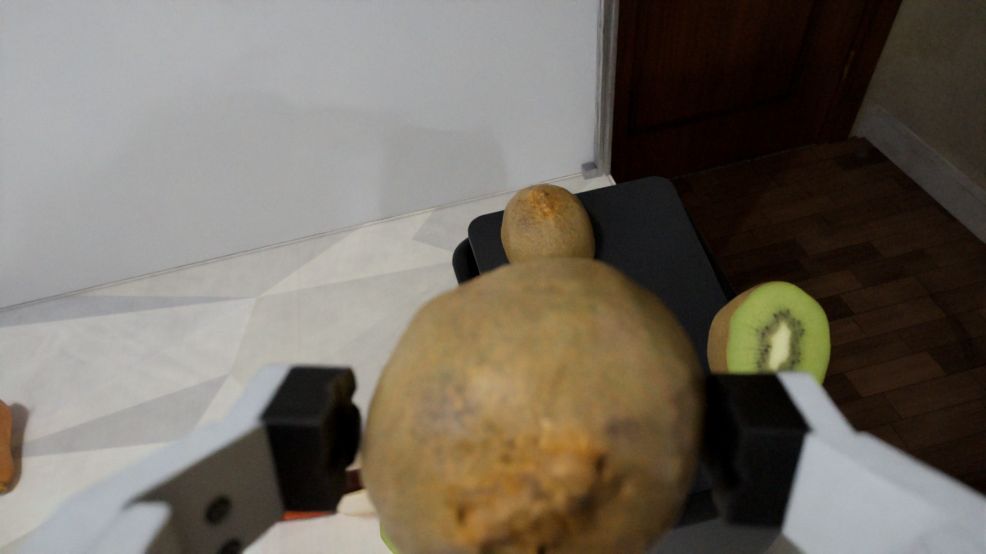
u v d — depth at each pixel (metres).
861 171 1.851
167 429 0.703
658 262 0.341
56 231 0.797
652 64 1.606
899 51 1.752
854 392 1.384
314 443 0.088
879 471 0.073
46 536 0.067
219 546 0.084
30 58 0.641
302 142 0.780
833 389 1.395
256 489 0.088
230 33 0.665
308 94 0.735
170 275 0.874
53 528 0.068
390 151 0.818
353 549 0.588
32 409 0.745
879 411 1.348
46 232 0.795
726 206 1.820
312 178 0.823
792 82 1.743
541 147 0.867
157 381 0.750
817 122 1.885
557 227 0.322
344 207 0.869
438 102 0.780
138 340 0.799
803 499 0.084
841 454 0.077
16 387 0.770
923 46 1.672
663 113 1.731
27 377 0.779
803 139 1.925
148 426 0.709
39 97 0.671
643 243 0.349
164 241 0.845
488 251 0.355
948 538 0.063
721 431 0.094
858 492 0.075
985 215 1.594
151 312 0.829
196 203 0.812
